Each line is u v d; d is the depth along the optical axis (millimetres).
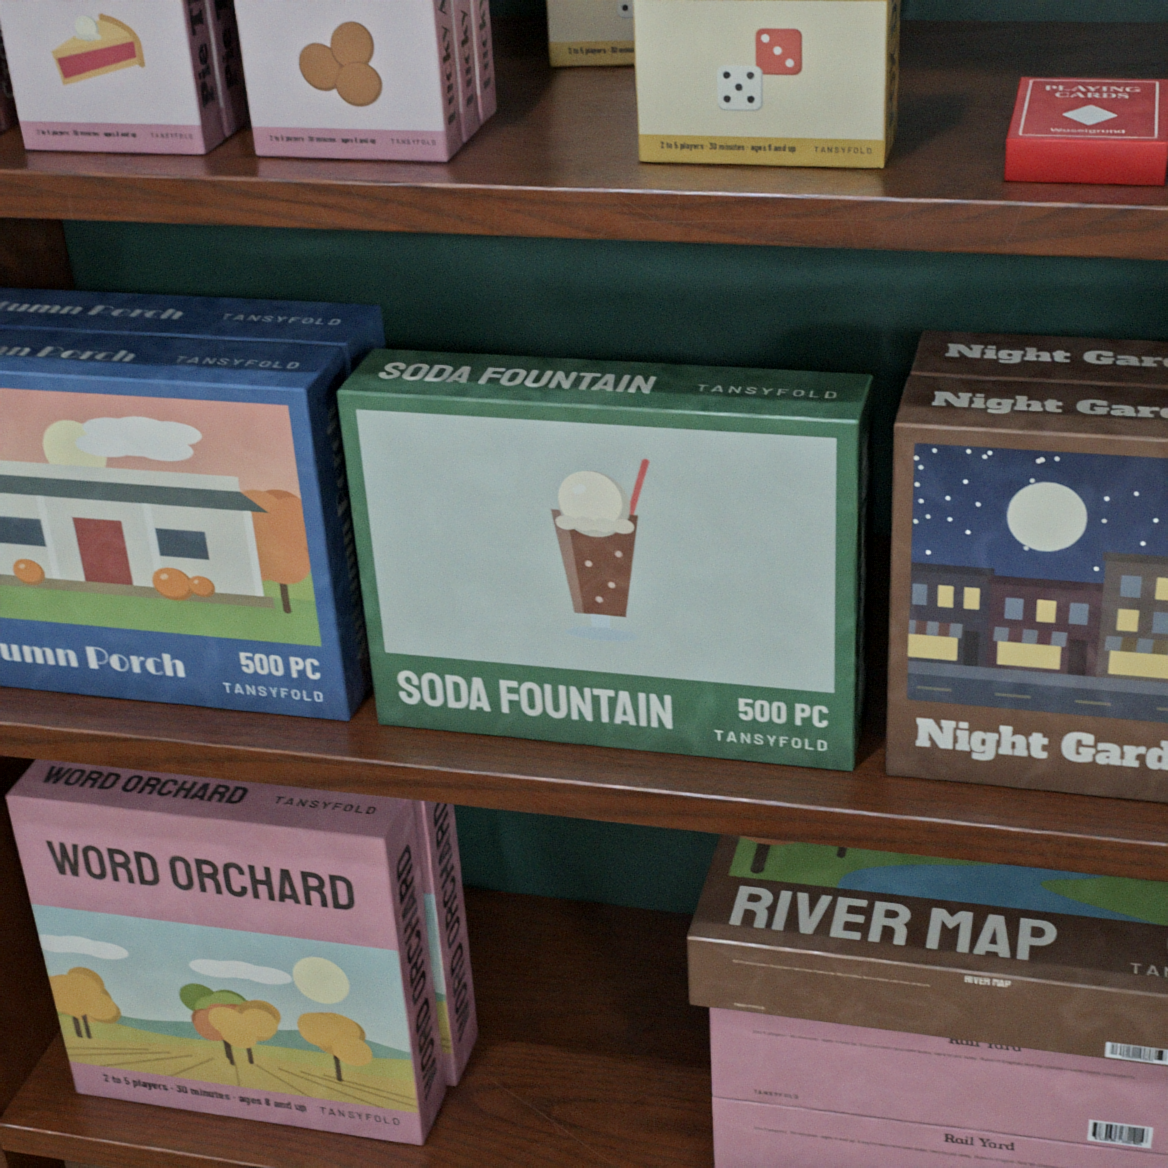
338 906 1171
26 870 1221
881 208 846
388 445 1003
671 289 1204
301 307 1095
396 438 1000
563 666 1043
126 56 928
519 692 1059
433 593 1041
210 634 1091
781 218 859
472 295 1239
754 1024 1140
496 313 1241
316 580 1056
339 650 1075
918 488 942
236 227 1257
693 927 1117
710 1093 1282
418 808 1190
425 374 1007
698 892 1429
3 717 1121
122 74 933
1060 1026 1076
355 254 1245
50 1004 1353
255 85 919
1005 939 1094
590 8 1026
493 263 1225
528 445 983
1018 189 843
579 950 1411
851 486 950
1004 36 1050
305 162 927
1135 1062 1076
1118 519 925
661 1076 1298
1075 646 963
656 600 1009
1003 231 838
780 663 1009
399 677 1074
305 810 1165
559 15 1030
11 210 952
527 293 1229
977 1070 1119
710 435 956
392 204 901
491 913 1451
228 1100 1279
